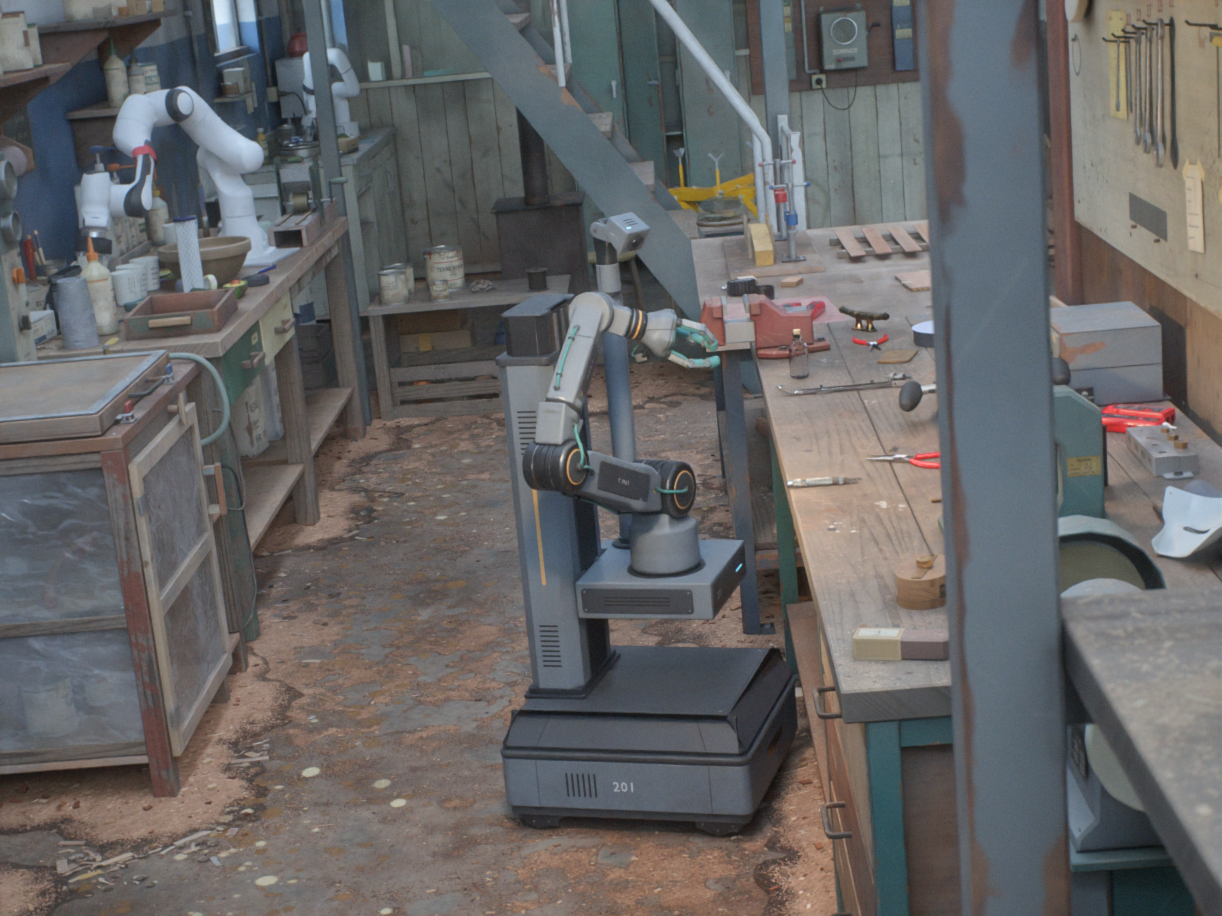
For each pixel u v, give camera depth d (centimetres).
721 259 628.8
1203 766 57.0
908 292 547.9
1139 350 381.7
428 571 615.5
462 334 851.7
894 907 264.3
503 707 500.9
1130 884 220.0
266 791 463.3
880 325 477.8
